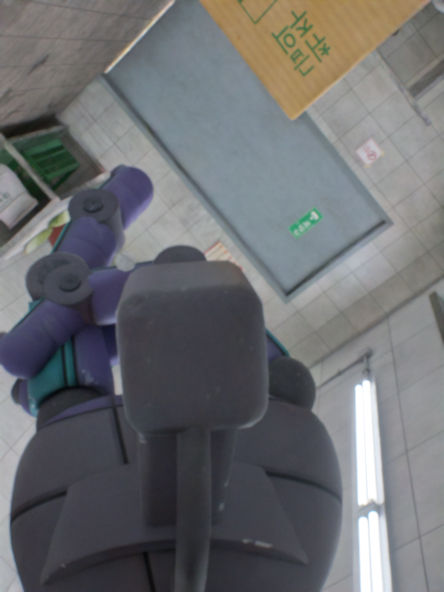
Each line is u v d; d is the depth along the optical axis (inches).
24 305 172.56
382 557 107.99
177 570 2.49
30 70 143.43
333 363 194.86
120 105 188.70
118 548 3.77
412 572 102.78
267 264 200.05
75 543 3.92
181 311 2.32
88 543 3.85
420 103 175.39
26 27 122.83
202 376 2.36
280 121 185.90
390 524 115.49
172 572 3.75
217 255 198.27
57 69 156.41
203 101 187.77
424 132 177.47
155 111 191.00
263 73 19.03
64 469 4.31
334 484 4.50
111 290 5.32
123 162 194.09
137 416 2.39
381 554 108.67
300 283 200.85
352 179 184.24
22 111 164.00
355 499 125.23
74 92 184.67
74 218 6.20
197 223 196.22
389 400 151.67
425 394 142.56
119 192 6.45
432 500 112.80
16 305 170.06
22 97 154.82
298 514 4.19
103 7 144.48
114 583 3.88
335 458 4.65
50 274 5.41
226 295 2.36
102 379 5.15
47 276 5.40
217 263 2.85
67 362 5.10
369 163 182.24
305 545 4.17
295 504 4.20
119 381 185.09
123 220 6.47
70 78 170.41
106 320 5.42
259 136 188.19
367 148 181.03
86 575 3.96
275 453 4.27
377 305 194.95
